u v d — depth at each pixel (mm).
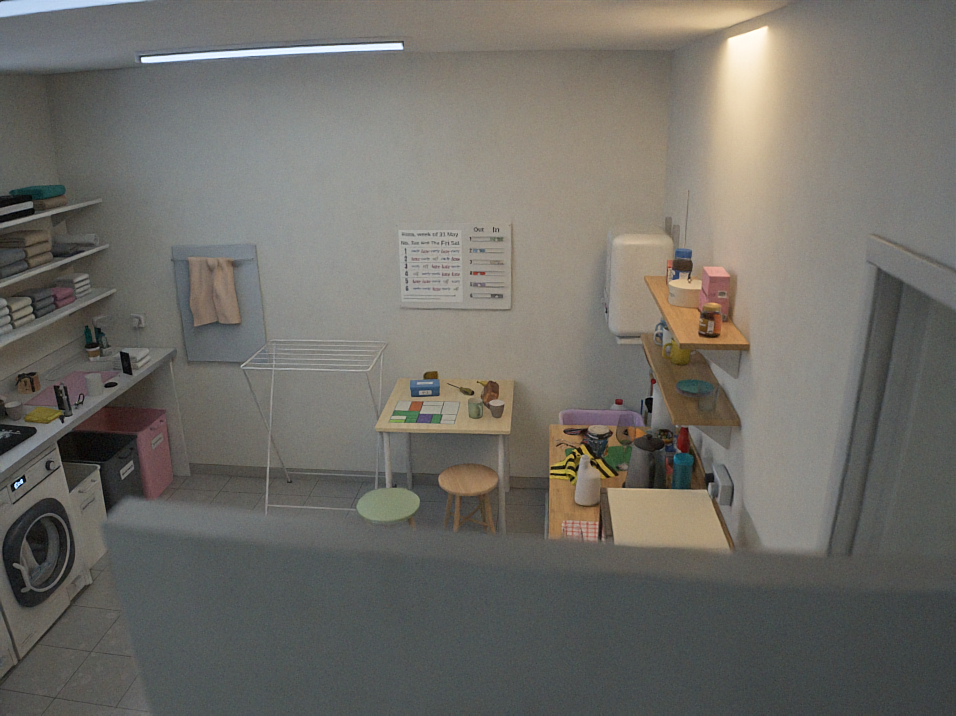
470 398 3833
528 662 509
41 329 4059
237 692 568
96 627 3299
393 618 514
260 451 4665
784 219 1890
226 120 3969
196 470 4752
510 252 4069
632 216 3959
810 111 1683
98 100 3986
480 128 3873
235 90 3909
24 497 3099
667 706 504
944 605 443
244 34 2512
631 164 3867
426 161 3956
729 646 478
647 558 489
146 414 4570
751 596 462
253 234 4180
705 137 2867
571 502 2707
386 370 4394
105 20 1879
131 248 4273
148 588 545
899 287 1303
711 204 2764
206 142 4020
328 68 3831
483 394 3969
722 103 2574
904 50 1199
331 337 4353
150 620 557
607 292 3696
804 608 459
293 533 522
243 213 4142
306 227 4139
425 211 4050
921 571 461
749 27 2197
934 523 2037
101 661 3084
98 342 4324
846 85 1463
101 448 4234
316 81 3859
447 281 4156
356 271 4202
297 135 3966
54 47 2474
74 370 4085
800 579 460
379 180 4013
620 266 3459
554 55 3714
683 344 2223
